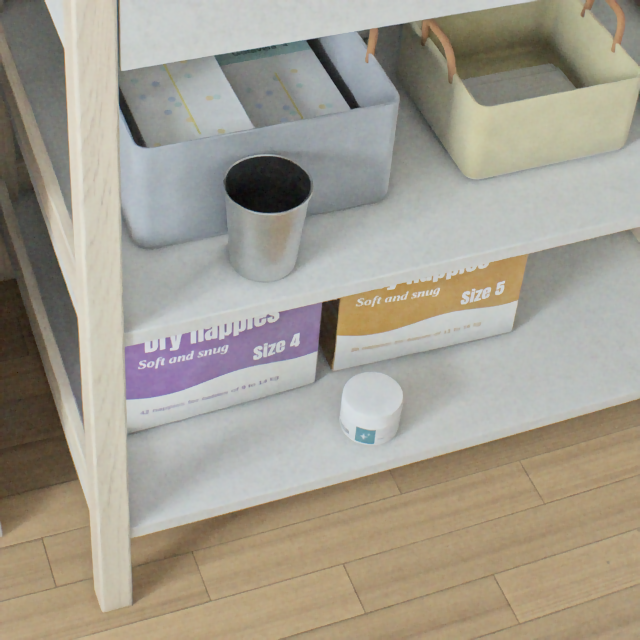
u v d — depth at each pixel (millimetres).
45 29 1736
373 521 1745
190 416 1669
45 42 1716
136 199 1420
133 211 1433
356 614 1643
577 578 1698
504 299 1763
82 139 1208
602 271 1909
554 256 1926
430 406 1712
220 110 1477
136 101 1479
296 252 1434
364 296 1673
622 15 1610
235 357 1627
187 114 1468
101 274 1306
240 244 1408
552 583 1691
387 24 1258
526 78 1706
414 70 1651
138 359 1575
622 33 1614
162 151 1386
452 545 1725
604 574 1705
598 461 1838
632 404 1916
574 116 1568
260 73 1594
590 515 1771
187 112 1471
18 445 1796
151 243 1451
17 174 1935
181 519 1571
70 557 1675
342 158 1478
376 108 1454
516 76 1707
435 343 1770
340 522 1741
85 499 1741
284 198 1453
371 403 1645
